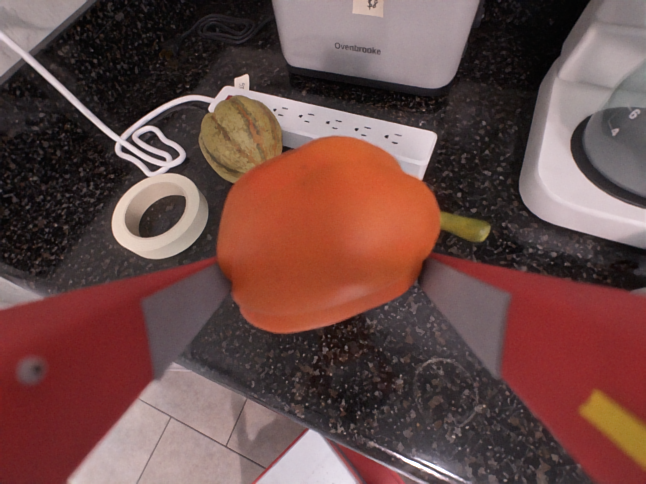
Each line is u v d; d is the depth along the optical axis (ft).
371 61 1.231
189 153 1.328
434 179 1.133
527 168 1.013
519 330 0.195
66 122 1.366
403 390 0.847
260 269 0.293
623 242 0.923
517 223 1.023
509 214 1.040
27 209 1.290
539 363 0.177
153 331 0.215
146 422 3.635
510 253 0.981
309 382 0.882
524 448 0.763
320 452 1.231
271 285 0.298
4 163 1.207
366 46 1.185
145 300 0.207
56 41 1.244
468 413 0.807
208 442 3.474
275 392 0.881
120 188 1.284
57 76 1.283
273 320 0.345
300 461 1.225
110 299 0.198
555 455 0.750
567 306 0.168
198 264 0.327
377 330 0.923
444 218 0.406
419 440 0.794
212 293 0.329
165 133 1.399
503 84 1.302
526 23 1.428
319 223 0.279
